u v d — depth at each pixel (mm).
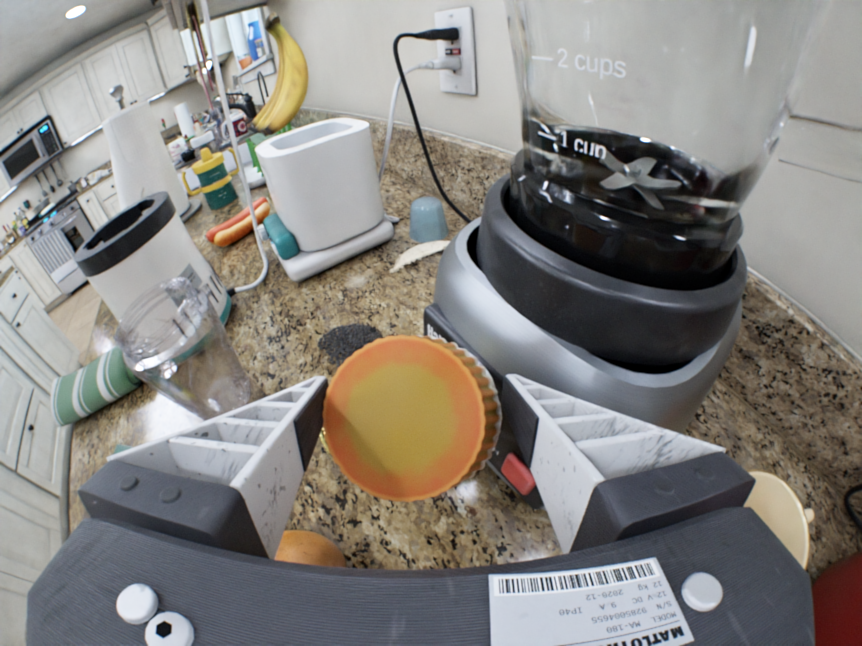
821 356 140
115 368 270
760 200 160
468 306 156
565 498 67
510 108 325
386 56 441
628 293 102
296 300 366
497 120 351
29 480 696
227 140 1242
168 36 1757
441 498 210
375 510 206
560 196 111
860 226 94
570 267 112
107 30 1484
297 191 314
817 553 107
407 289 361
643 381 107
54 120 1513
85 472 215
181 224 277
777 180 141
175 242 262
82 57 1367
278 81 426
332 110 716
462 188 449
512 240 128
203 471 67
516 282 131
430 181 506
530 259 120
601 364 115
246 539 51
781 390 180
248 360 310
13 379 823
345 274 390
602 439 71
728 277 103
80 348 1731
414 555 184
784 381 176
